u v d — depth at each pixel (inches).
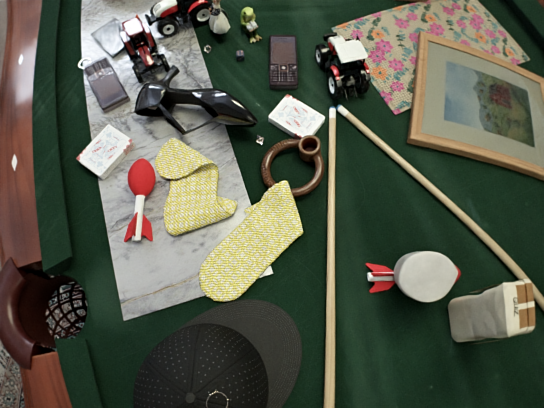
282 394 21.99
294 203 25.31
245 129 28.34
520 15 32.71
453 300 23.05
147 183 25.14
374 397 22.01
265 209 25.63
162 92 26.63
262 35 31.46
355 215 25.96
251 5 32.69
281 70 29.43
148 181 25.18
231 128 28.37
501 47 31.48
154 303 23.84
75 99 29.37
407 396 21.98
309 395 22.09
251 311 23.63
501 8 33.84
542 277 24.30
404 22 31.96
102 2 33.24
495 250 24.54
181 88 29.48
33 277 23.82
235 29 31.70
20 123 26.85
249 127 26.58
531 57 31.49
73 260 24.90
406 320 23.55
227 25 30.06
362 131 27.87
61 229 23.97
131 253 24.96
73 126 28.49
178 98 27.74
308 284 24.34
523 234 25.43
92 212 26.07
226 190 26.50
